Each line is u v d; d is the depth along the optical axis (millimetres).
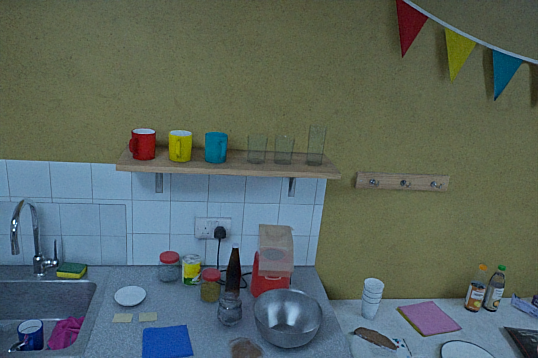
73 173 1664
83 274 1732
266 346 1458
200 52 1582
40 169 1641
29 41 1490
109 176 1688
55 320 1725
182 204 1771
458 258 2069
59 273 1700
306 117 1723
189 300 1651
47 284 1684
